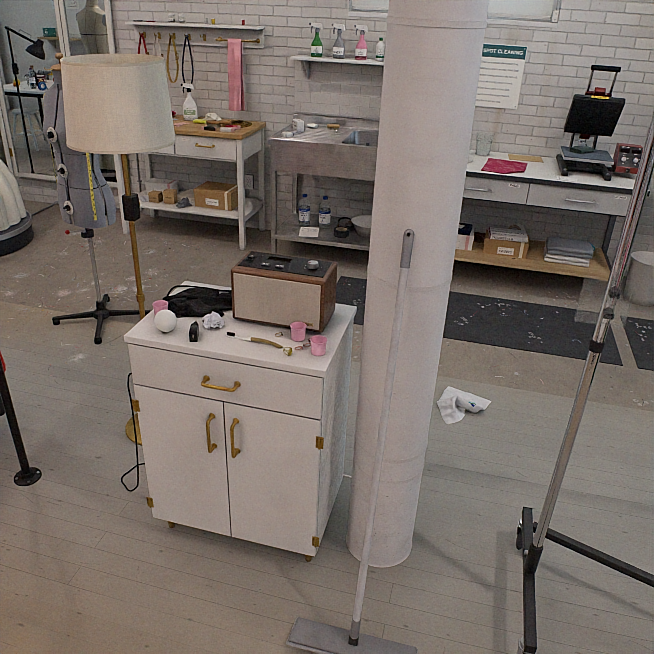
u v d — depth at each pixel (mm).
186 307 1987
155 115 2061
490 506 2459
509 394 3154
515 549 2269
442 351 3509
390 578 2141
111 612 1982
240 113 4744
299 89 4531
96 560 2161
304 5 4261
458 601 2066
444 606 2047
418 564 2198
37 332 3543
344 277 4342
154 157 5109
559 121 4184
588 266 4121
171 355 1845
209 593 2062
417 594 2086
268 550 2232
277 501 2019
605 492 2545
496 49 4072
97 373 3196
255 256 1948
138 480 2396
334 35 4303
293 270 1870
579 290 4301
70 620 1949
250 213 4748
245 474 1999
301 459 1904
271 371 1775
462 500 2484
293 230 4581
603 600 2080
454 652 1901
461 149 1504
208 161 5000
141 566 2148
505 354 3502
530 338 3665
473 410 2981
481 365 3391
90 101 1964
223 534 2169
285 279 1836
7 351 3351
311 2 4240
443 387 3191
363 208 4846
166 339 1846
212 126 4394
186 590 2069
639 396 3173
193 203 4876
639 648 1922
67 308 3813
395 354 1641
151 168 5141
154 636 1914
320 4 4231
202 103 4785
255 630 1948
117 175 4715
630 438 2865
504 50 4063
